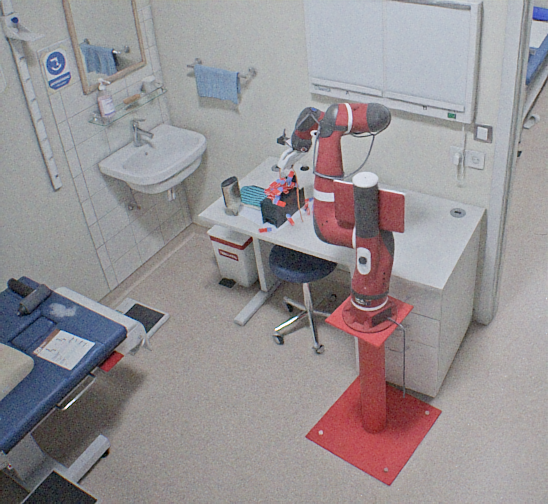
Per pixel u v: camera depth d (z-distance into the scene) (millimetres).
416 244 2554
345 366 2878
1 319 2199
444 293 2409
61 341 2134
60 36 2536
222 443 2457
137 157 3012
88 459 2227
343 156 2987
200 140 3117
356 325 2152
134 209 3208
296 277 2707
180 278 3382
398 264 2438
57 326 2201
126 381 2709
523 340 3050
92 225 2932
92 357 2091
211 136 3289
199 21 2941
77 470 2173
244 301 3245
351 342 3017
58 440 2371
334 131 2037
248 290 3324
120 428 2472
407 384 2720
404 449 2465
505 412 2657
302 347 2974
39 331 2177
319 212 2113
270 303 3241
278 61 2867
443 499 2272
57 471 2029
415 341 2556
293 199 2679
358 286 2091
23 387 1921
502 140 2590
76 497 1941
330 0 2532
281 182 2606
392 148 2849
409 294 2427
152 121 3216
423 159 2811
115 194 3051
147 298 3221
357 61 2624
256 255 3140
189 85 3173
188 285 3334
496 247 2874
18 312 2197
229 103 3119
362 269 2049
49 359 2050
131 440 2424
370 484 2325
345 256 2473
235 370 2822
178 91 3228
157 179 2826
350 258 2463
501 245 2928
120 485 2222
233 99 2971
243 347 2954
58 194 2696
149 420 2527
